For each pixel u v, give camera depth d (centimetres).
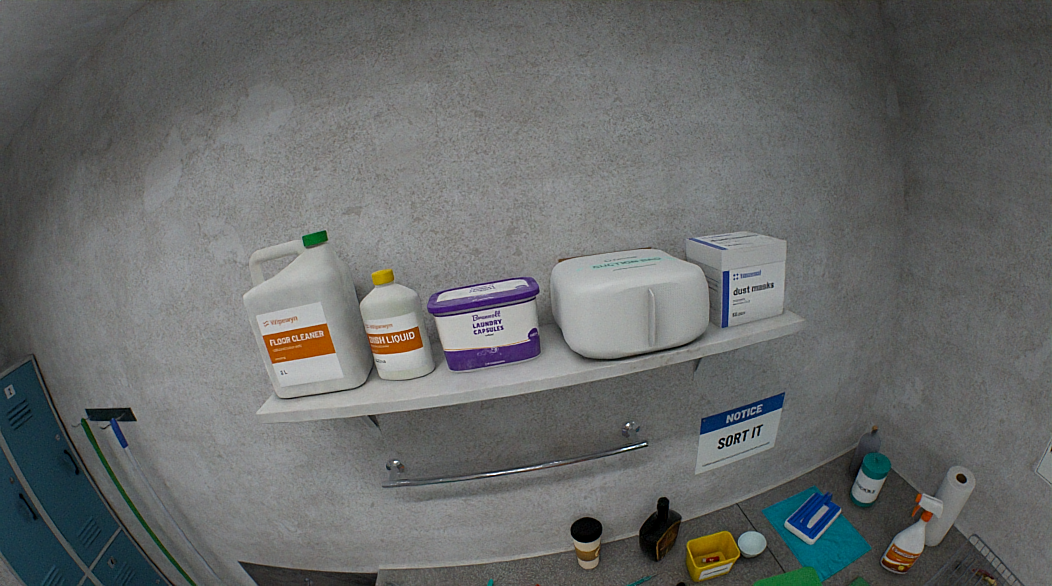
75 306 64.9
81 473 76.7
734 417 90.9
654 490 95.8
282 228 68.1
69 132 50.4
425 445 84.8
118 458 80.8
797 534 80.0
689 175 72.2
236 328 72.8
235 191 64.6
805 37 63.7
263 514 89.2
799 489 96.7
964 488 46.4
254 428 80.4
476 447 86.0
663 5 61.3
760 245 59.1
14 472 39.9
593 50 63.7
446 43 61.3
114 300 66.7
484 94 64.9
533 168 69.6
